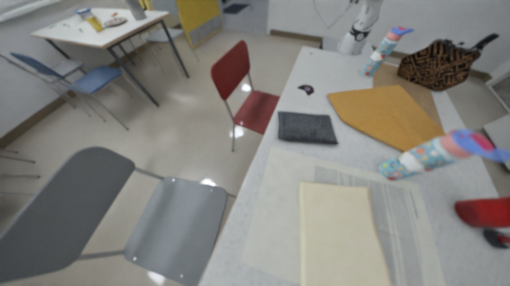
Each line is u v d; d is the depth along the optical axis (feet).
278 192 1.246
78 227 1.282
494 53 5.295
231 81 2.442
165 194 2.120
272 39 8.299
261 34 8.731
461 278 0.880
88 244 2.974
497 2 4.285
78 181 1.265
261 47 7.748
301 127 1.515
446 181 1.252
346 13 6.483
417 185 1.242
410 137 1.488
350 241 0.985
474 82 5.970
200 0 7.058
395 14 5.809
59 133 4.749
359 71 2.243
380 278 0.861
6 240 0.880
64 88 5.482
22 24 4.014
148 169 3.938
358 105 1.757
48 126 4.955
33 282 2.587
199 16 7.391
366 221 1.047
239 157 4.087
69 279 2.636
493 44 5.115
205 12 7.646
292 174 1.331
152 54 7.677
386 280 0.851
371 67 2.029
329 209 1.101
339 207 1.102
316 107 1.805
